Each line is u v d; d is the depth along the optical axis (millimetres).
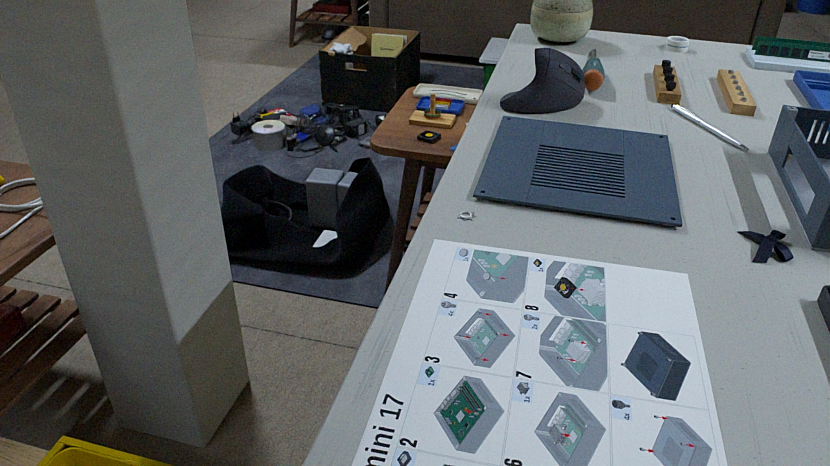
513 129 742
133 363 1182
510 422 391
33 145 962
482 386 416
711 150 721
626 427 389
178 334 1114
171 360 1147
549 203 601
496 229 575
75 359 1473
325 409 1364
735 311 483
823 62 966
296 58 3314
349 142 2458
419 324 466
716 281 515
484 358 438
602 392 413
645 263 535
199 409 1225
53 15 832
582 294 498
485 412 398
